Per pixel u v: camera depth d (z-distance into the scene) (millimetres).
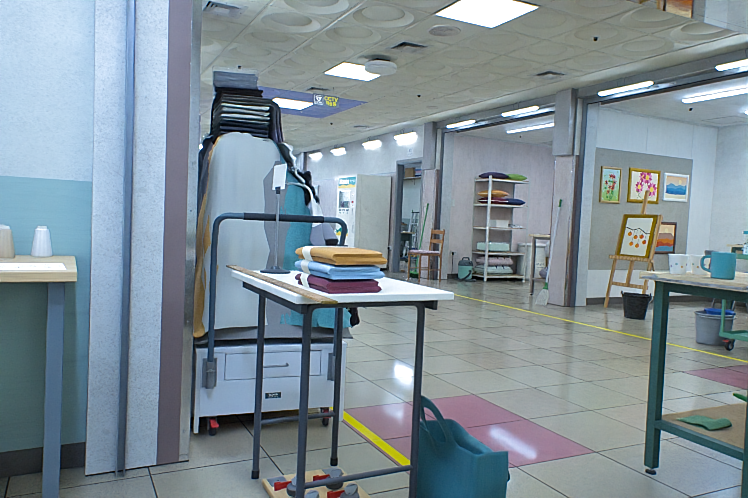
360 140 12640
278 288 1697
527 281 10550
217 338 2544
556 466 2417
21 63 2067
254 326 2617
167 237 2220
